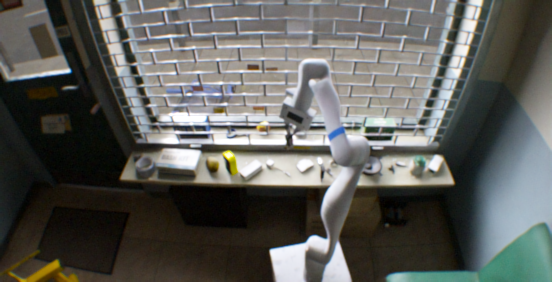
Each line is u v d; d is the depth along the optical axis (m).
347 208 0.979
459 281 1.177
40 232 1.853
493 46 1.186
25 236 1.810
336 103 0.947
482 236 1.469
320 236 1.899
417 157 1.478
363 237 1.886
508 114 1.286
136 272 1.709
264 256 1.811
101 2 1.162
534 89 1.070
